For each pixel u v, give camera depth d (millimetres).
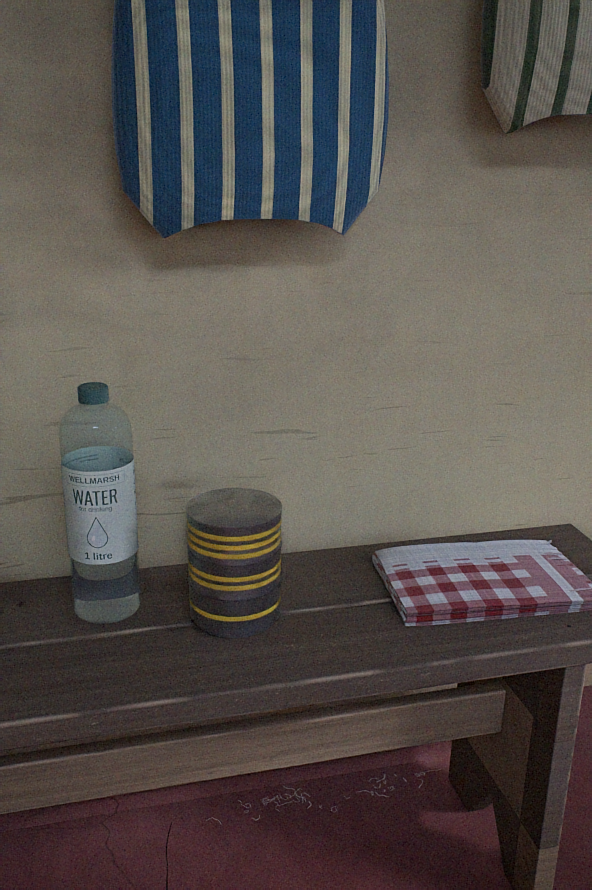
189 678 962
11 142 1016
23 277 1069
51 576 1211
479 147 1157
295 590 1145
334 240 1151
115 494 1005
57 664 982
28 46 987
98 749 1094
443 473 1313
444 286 1212
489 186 1179
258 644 1026
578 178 1207
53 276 1078
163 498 1214
